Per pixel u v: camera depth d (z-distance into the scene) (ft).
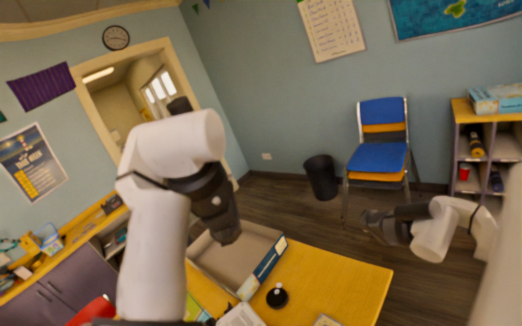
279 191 8.501
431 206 1.013
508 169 3.325
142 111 16.377
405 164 4.011
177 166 0.819
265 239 2.968
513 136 3.070
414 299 3.198
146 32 6.694
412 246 1.089
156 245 0.588
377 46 4.350
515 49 2.677
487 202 3.748
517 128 2.931
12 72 3.896
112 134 15.761
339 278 2.026
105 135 5.980
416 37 3.671
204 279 2.670
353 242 5.033
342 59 5.059
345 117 5.922
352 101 5.523
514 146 2.863
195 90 8.362
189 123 0.739
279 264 2.491
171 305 0.537
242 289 2.086
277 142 8.326
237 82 7.886
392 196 5.832
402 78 4.380
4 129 3.859
